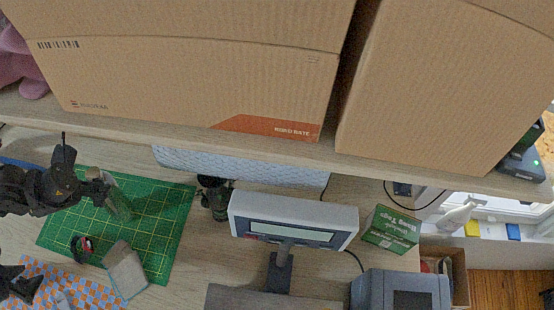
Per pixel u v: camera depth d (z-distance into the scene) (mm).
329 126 358
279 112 307
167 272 689
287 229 430
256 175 491
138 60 270
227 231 769
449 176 324
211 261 718
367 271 584
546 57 180
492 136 266
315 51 241
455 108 249
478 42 191
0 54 316
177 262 709
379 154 323
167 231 753
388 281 550
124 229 744
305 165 336
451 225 1058
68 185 433
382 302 524
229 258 726
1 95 370
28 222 721
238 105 307
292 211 423
